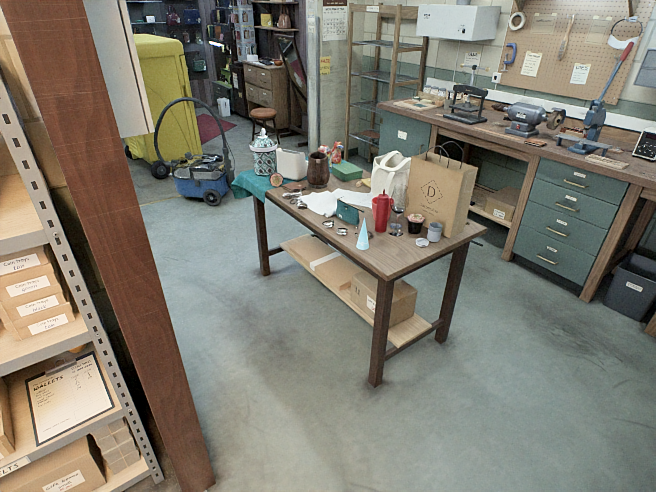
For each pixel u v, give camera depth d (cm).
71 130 78.5
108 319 166.1
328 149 247.7
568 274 261.7
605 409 191.4
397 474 164.6
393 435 179.2
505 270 287.6
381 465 167.7
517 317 245.6
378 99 432.8
